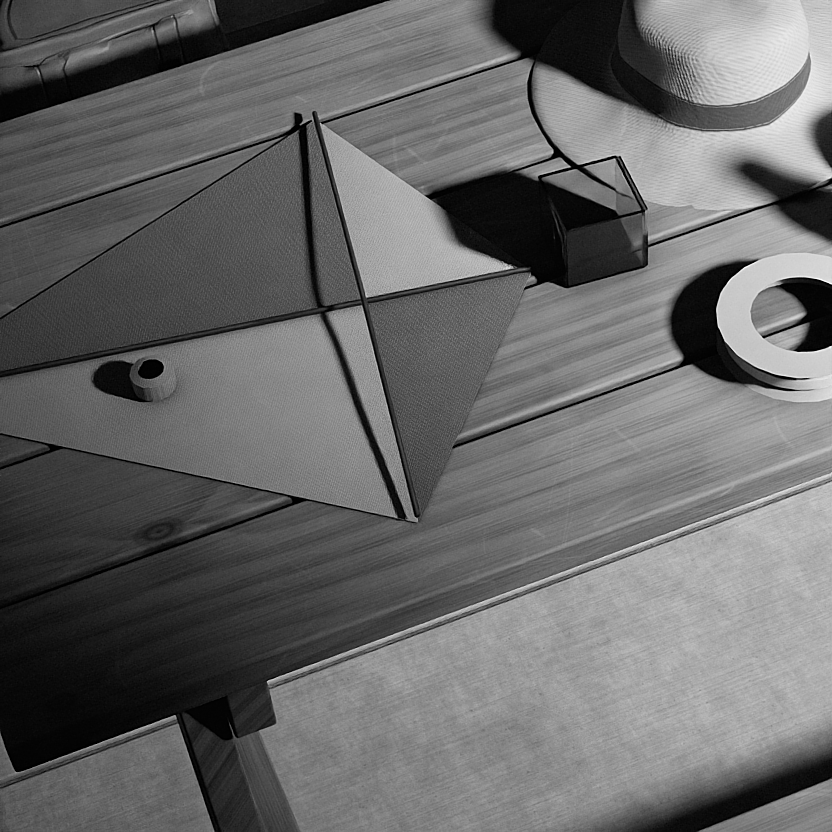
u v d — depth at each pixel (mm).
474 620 2748
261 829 1999
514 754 2623
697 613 2729
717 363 2012
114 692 1836
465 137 2224
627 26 2171
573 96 2239
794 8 2143
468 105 2253
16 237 2182
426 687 2691
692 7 2146
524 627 2735
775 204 2132
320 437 1989
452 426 1985
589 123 2214
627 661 2693
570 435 1972
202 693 1853
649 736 2624
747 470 1932
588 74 2252
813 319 2051
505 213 2152
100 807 2620
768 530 2800
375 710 2676
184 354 2065
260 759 2181
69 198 2213
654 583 2762
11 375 2062
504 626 2738
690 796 2570
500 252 2116
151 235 2167
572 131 2211
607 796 2578
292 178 2202
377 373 2031
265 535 1927
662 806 2564
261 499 1953
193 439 1998
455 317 2068
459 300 2082
